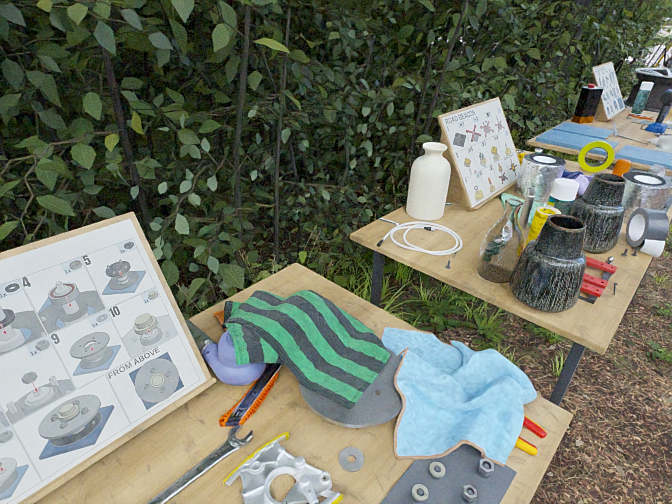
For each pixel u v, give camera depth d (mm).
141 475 599
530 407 716
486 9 2435
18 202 1084
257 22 1456
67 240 620
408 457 625
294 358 707
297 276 1034
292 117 1675
